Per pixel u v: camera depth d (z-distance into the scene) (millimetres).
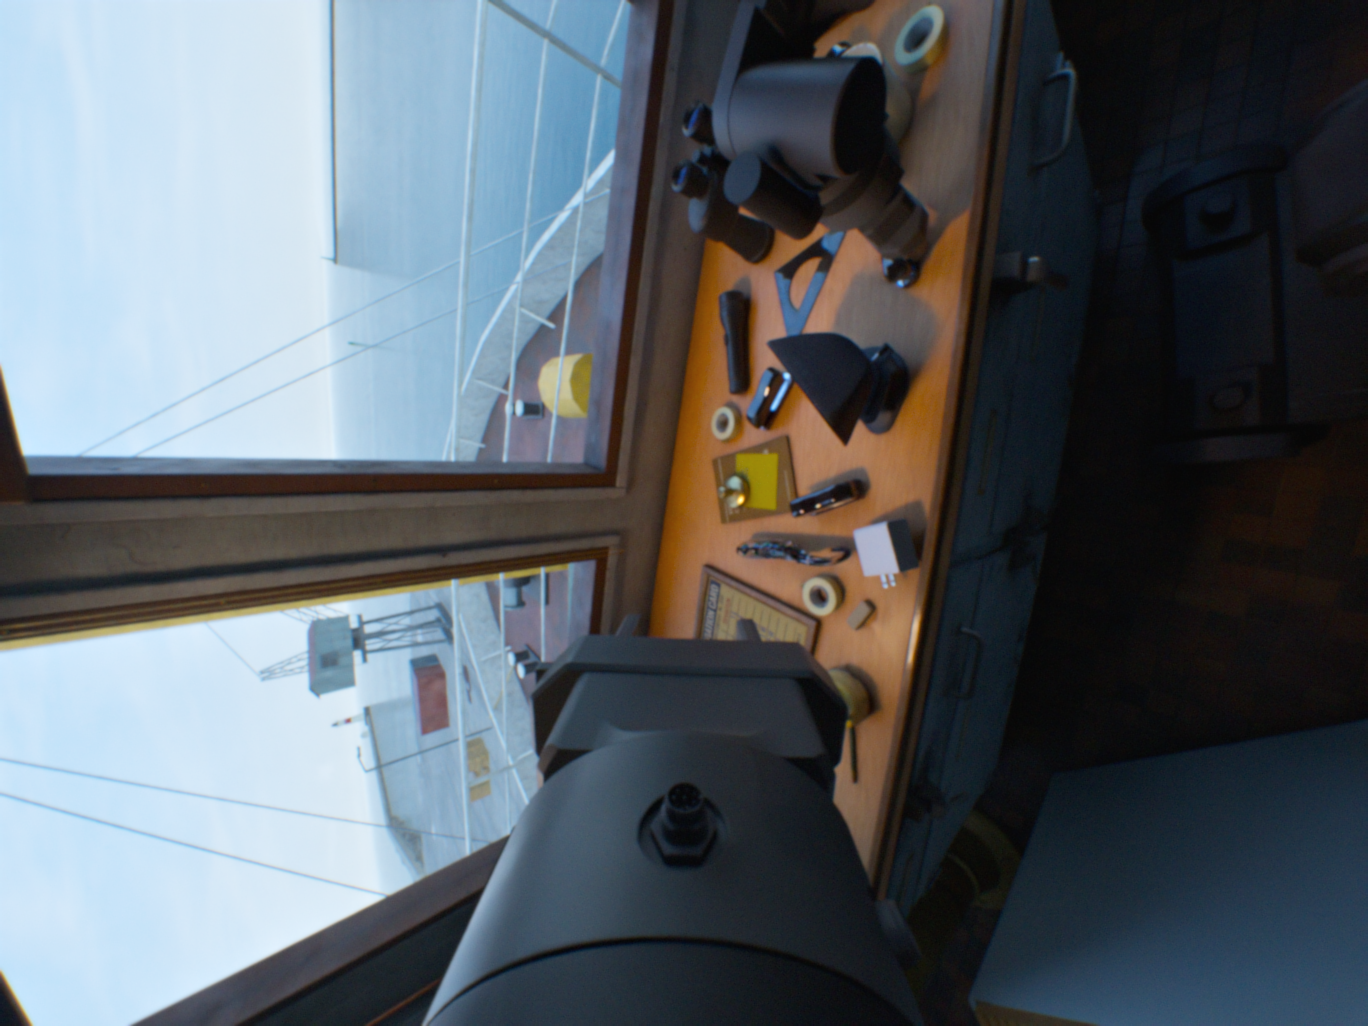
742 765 87
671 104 649
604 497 796
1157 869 678
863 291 556
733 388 704
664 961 51
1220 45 820
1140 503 973
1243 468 847
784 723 127
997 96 412
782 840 73
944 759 723
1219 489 875
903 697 522
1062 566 1093
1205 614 900
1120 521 1002
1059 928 665
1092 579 1048
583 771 90
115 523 417
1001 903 1208
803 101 271
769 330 676
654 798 77
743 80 298
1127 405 979
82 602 411
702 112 516
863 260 552
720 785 81
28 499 356
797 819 79
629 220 679
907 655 516
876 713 577
